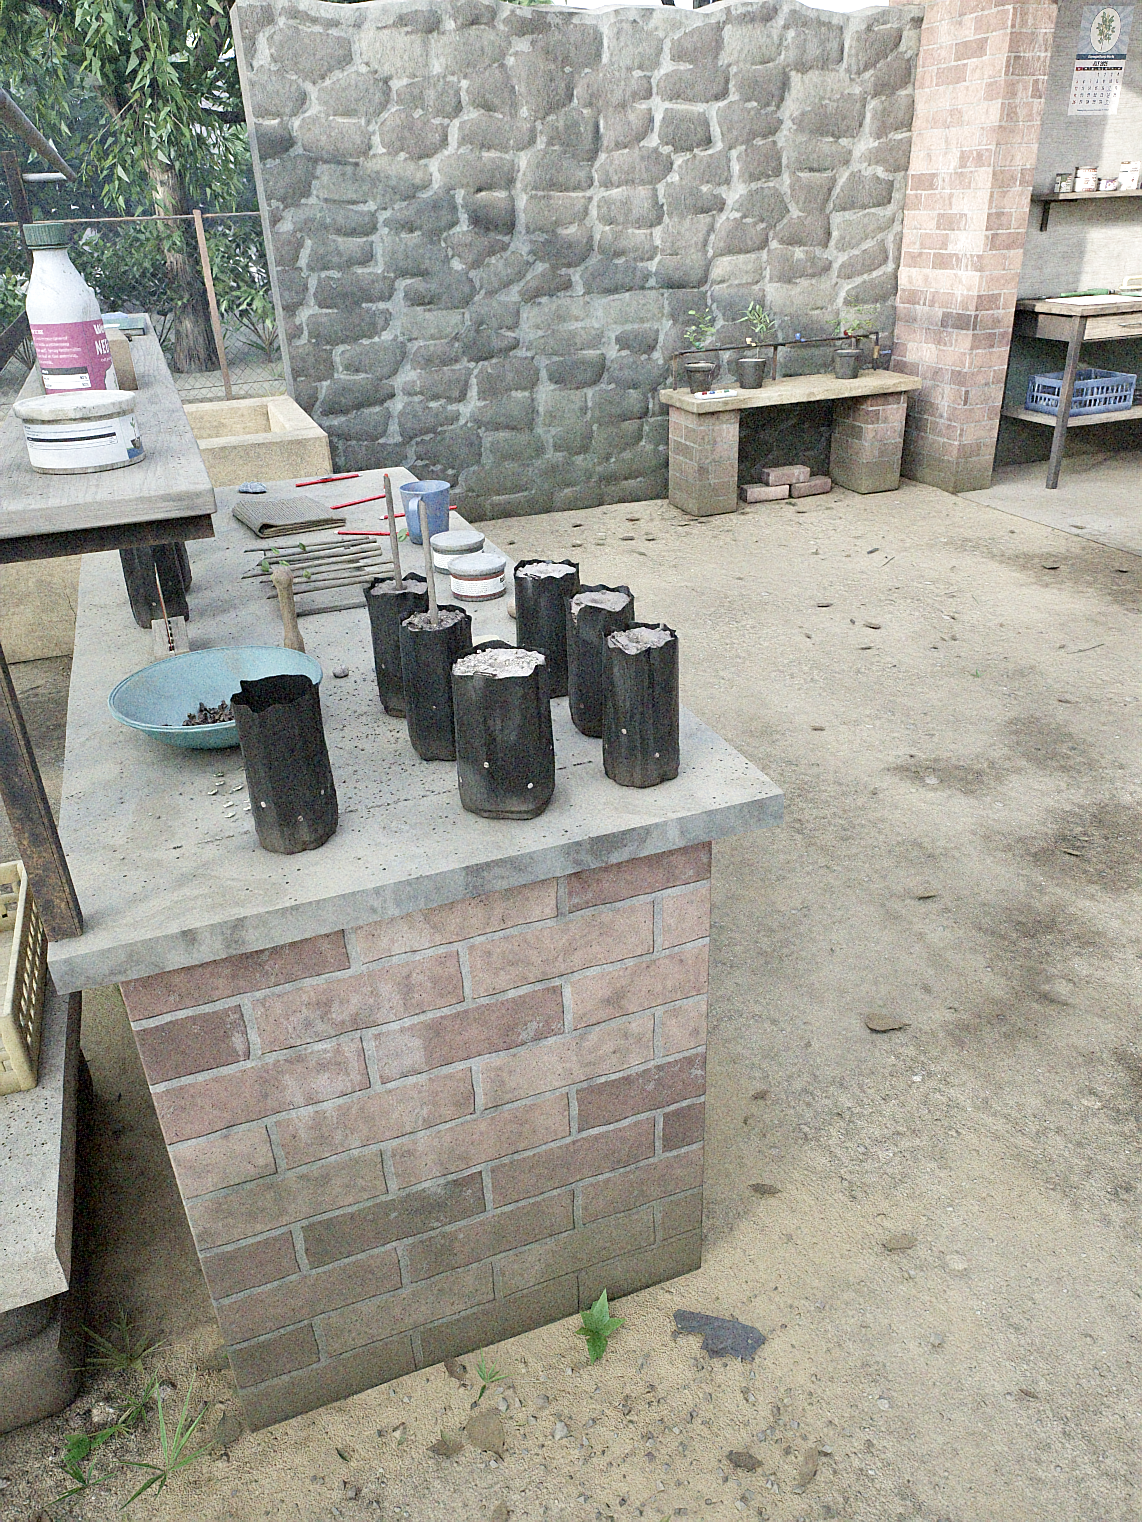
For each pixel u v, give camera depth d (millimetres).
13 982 1480
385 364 4864
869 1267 1595
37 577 3802
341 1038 1191
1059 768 2917
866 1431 1384
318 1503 1332
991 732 3122
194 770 1315
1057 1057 1962
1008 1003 2097
